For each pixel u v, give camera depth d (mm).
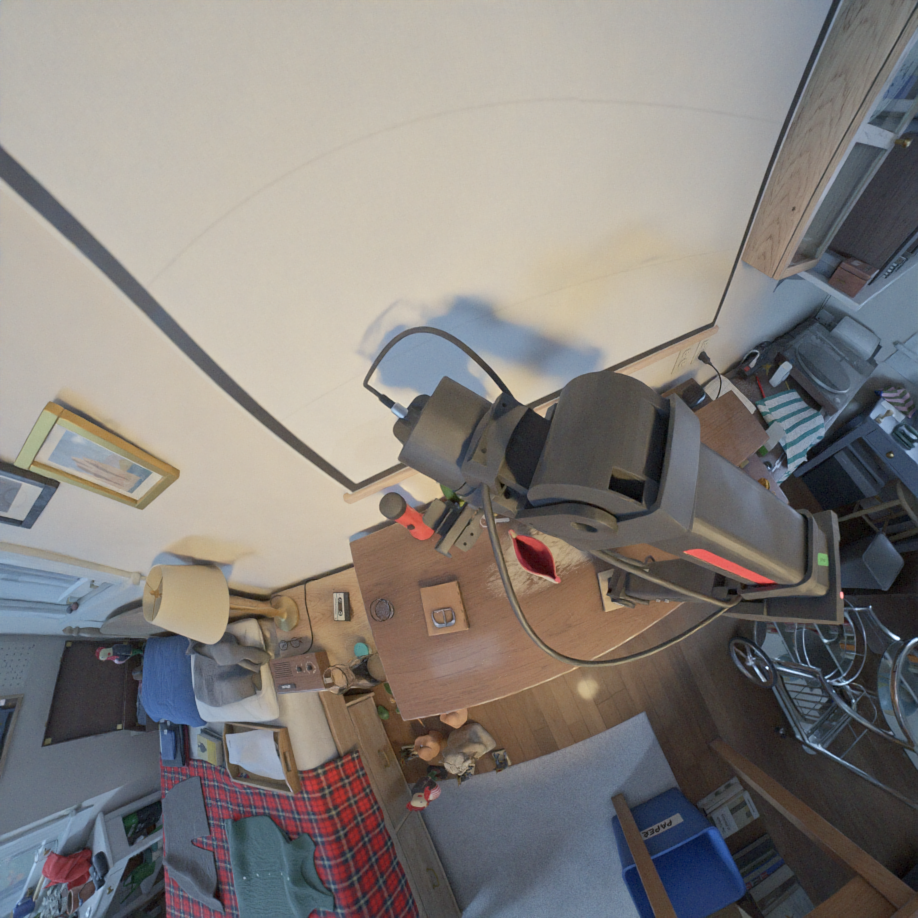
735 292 475
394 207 203
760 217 284
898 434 440
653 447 106
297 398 332
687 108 139
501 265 291
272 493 476
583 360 479
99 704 578
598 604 497
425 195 202
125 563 427
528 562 571
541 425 165
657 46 92
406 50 89
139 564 457
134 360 186
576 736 835
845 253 289
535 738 877
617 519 108
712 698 718
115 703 649
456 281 292
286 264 204
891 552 479
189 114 71
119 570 432
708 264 361
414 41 85
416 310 305
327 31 66
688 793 507
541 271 312
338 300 259
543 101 140
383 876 356
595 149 185
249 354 256
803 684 503
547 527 143
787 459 574
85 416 181
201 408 283
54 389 137
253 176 128
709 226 289
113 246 100
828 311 734
